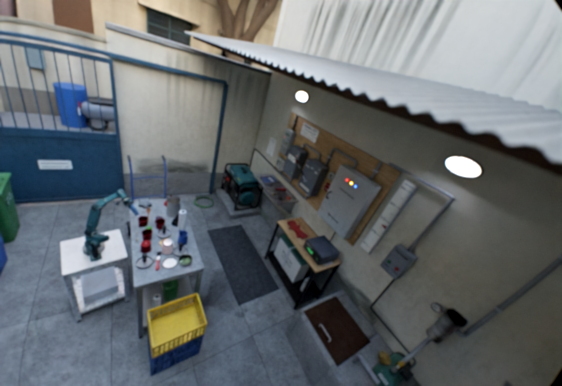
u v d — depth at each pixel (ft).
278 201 9.853
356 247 7.962
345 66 6.096
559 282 4.248
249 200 12.952
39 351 5.999
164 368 6.345
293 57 6.254
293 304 9.118
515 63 4.595
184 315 6.620
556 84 4.142
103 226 9.905
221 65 10.485
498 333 5.048
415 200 6.269
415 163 6.216
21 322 6.403
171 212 7.648
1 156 8.493
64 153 9.393
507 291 4.893
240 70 11.015
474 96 3.801
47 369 5.750
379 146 7.035
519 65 4.549
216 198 13.858
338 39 8.158
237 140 13.117
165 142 11.204
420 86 4.130
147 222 7.155
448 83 5.540
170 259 6.364
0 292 6.854
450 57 5.486
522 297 4.703
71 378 5.749
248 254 10.658
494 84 4.878
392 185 6.703
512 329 4.850
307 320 7.156
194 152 12.236
